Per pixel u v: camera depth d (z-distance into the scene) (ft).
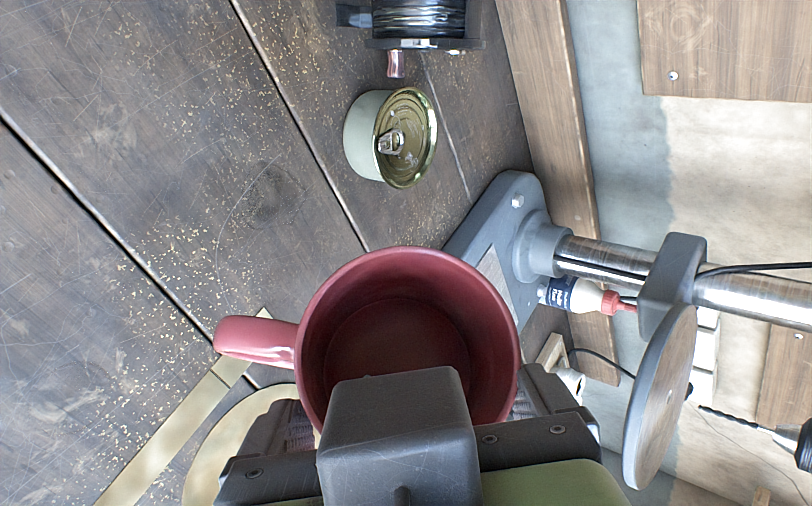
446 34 1.262
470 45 1.267
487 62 1.948
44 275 0.999
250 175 1.293
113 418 1.154
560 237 2.124
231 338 0.709
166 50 1.085
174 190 1.157
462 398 0.414
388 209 1.696
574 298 2.446
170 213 1.160
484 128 2.019
